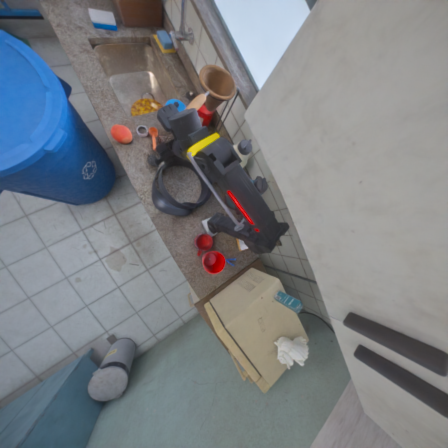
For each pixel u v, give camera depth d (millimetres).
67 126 583
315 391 554
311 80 113
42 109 493
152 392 872
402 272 124
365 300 174
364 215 133
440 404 127
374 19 71
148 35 648
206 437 560
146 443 617
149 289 1360
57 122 514
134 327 1279
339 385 534
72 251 1118
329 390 535
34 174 556
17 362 912
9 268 935
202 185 725
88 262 1164
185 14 539
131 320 1274
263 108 167
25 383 919
